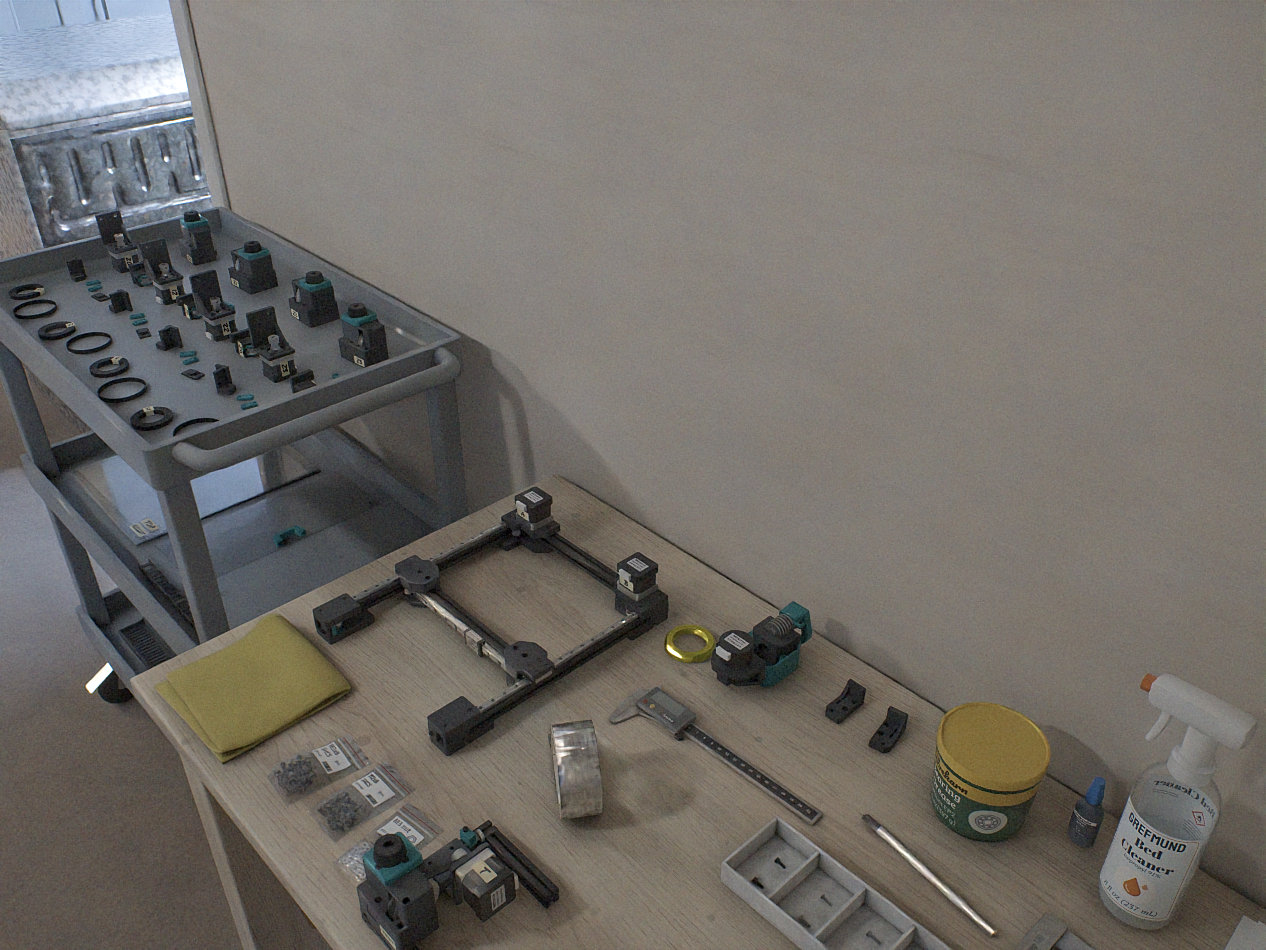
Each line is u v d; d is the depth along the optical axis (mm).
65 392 1429
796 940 900
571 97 1214
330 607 1215
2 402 3192
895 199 953
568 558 1323
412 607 1266
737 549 1304
